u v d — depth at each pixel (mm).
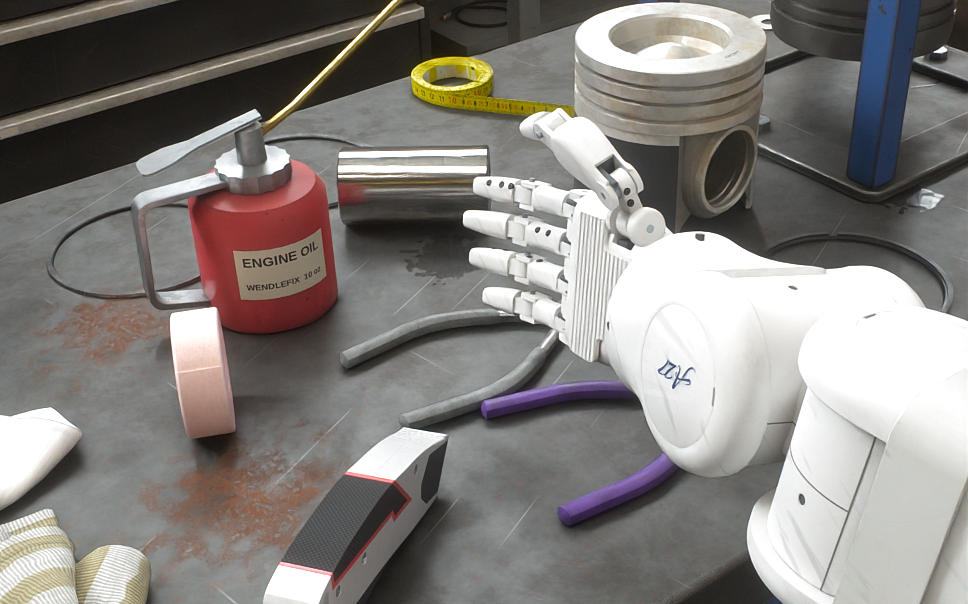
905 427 399
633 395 732
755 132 875
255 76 2503
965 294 818
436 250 883
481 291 838
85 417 740
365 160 885
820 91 1081
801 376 469
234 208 764
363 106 1085
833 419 425
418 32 2691
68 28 2241
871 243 873
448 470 691
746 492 669
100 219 935
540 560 632
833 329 435
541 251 878
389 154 887
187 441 718
